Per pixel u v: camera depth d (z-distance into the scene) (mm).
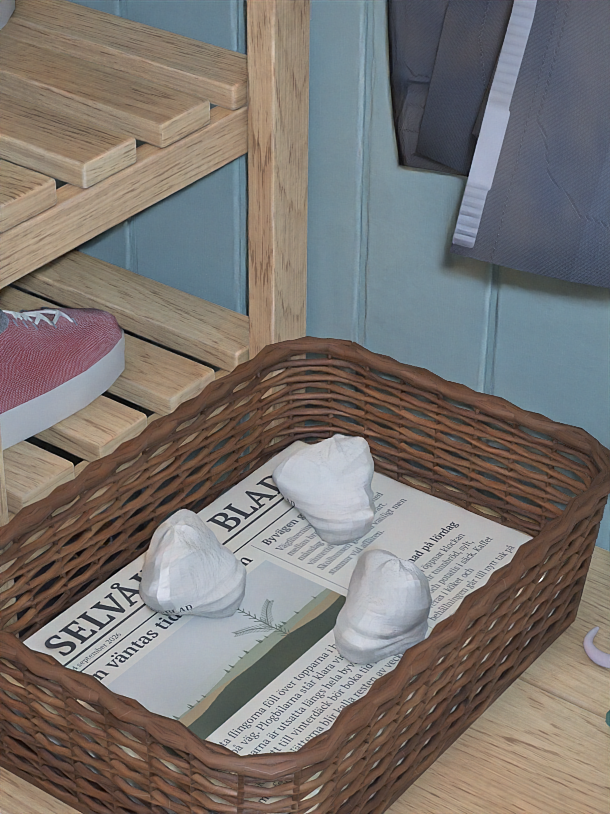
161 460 1114
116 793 957
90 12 1228
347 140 1184
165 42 1188
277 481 1121
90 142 1067
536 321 1157
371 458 1122
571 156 828
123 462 1085
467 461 1161
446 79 997
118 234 1343
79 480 1062
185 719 995
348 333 1254
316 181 1214
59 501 1048
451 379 1217
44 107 1105
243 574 1062
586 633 1112
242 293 1302
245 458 1184
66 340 1148
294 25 1125
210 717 997
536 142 828
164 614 1063
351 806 944
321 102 1184
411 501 1158
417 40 1054
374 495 1163
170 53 1173
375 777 954
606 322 1126
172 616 1065
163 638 1049
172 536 1040
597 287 1119
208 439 1149
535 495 1139
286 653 1040
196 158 1124
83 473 1067
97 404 1179
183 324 1260
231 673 1026
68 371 1150
